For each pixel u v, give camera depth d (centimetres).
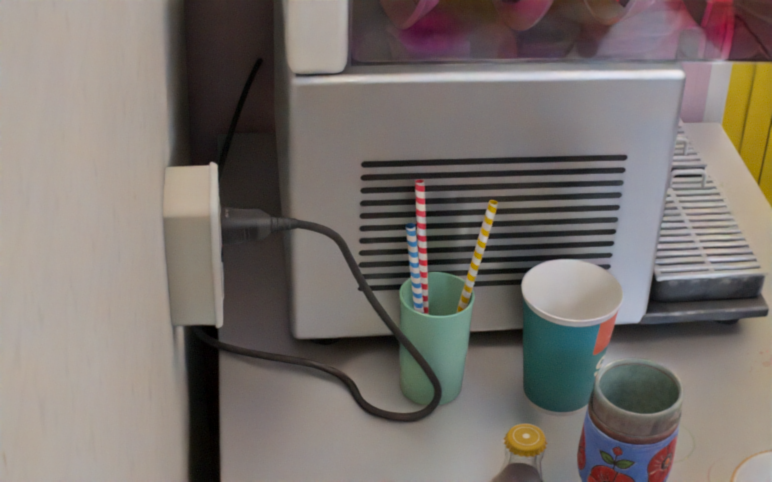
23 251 36.8
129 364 68.7
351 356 127.8
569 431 119.8
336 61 109.8
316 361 125.2
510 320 127.6
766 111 260.1
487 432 119.4
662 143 117.9
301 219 118.3
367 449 117.1
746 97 258.5
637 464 105.2
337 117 112.8
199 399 159.5
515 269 124.0
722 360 128.8
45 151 41.7
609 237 123.2
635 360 108.6
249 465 114.8
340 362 127.0
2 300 33.2
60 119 45.4
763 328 133.3
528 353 119.3
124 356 66.1
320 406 121.6
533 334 117.1
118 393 62.2
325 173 115.8
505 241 122.1
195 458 140.6
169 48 117.9
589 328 114.3
